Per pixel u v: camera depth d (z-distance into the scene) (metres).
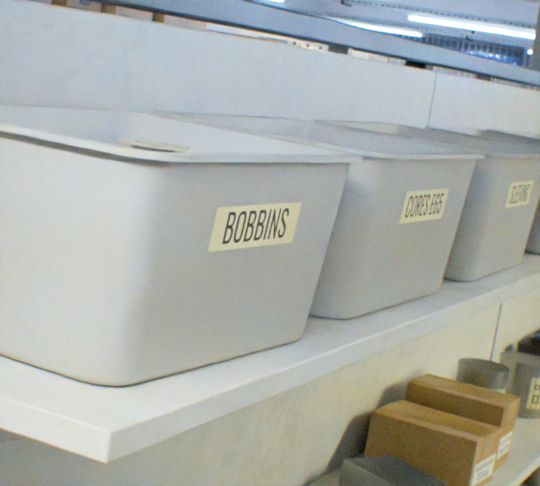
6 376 0.785
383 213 1.118
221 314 0.878
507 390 2.345
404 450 1.882
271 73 1.455
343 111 1.669
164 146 0.968
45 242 0.793
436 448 1.856
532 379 2.328
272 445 1.650
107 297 0.778
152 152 0.750
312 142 1.087
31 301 0.805
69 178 0.777
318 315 1.118
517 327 2.782
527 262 1.703
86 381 0.795
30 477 1.148
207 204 0.819
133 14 5.202
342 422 1.875
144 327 0.795
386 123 1.715
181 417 0.786
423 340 2.158
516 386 2.334
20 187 0.797
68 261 0.786
